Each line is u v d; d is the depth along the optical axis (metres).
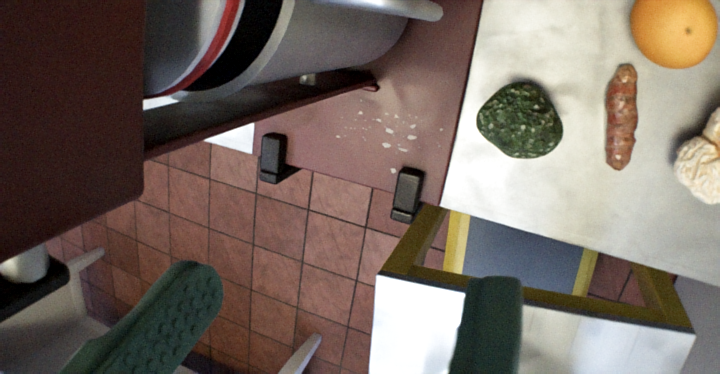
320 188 1.490
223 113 0.218
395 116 0.401
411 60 0.380
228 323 1.870
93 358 0.091
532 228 0.394
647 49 0.274
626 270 1.197
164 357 0.104
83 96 0.102
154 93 0.160
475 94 0.377
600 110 0.341
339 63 0.281
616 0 0.309
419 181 0.398
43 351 1.723
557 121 0.316
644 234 0.356
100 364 0.090
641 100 0.326
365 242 1.493
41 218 0.099
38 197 0.097
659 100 0.320
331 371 1.739
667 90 0.315
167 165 1.719
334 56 0.254
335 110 0.421
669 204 0.340
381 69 0.393
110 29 0.103
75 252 2.175
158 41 0.148
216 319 1.891
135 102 0.120
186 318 0.113
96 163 0.112
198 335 0.117
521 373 0.546
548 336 0.516
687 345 0.451
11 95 0.083
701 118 0.310
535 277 1.052
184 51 0.148
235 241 1.702
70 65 0.095
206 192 1.681
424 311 0.570
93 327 1.927
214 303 0.125
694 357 0.867
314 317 1.678
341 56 0.265
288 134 0.447
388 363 0.618
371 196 1.434
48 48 0.088
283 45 0.186
